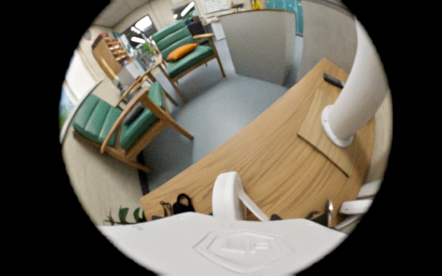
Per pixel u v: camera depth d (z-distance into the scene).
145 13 1.061
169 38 0.979
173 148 0.905
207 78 1.396
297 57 1.222
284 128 0.217
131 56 1.378
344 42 0.139
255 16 0.500
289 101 0.251
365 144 0.089
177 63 0.910
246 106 0.940
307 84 0.264
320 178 0.131
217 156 0.226
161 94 0.714
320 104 0.207
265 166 0.187
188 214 0.051
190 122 1.020
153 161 0.883
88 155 0.217
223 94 1.110
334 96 0.209
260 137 0.224
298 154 0.177
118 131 0.628
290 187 0.148
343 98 0.105
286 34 0.510
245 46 0.834
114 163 0.494
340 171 0.112
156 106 0.524
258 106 0.905
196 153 0.818
